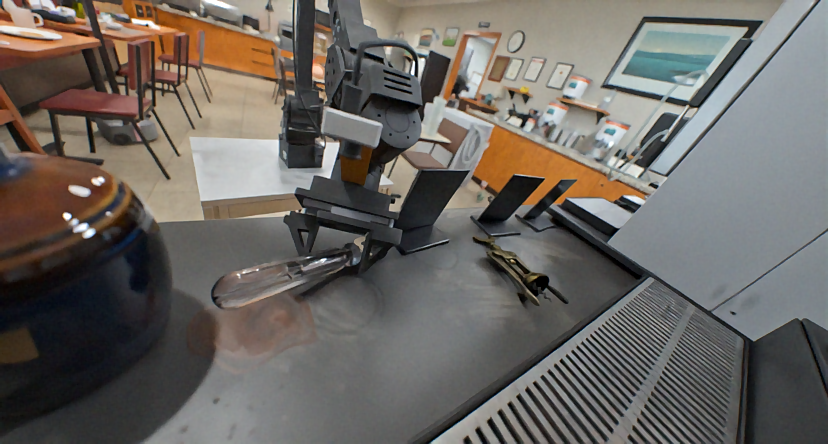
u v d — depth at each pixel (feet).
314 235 0.821
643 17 7.736
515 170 9.586
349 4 0.941
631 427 0.570
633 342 0.830
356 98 0.498
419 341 0.721
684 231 1.266
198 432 0.433
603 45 8.808
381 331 0.713
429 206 1.110
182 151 6.545
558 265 1.344
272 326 0.634
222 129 8.493
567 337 0.756
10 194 0.286
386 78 0.668
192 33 14.723
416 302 0.841
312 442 0.469
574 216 1.866
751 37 5.956
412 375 0.633
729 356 0.916
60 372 0.343
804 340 0.795
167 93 9.967
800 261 0.962
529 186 1.375
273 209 1.745
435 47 17.197
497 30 12.709
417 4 18.658
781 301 1.007
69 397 0.390
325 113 0.462
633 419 0.587
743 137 1.077
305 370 0.571
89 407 0.414
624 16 8.212
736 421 0.665
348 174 0.757
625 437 0.544
